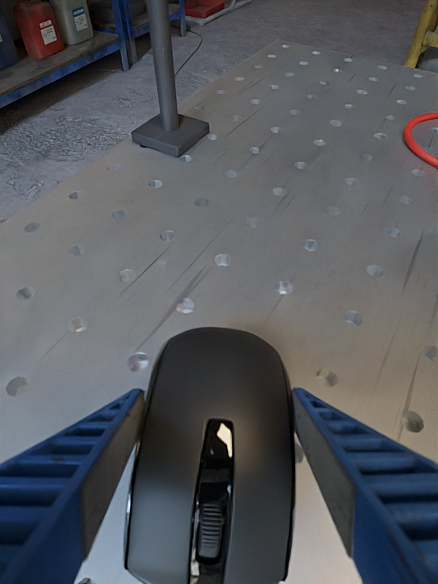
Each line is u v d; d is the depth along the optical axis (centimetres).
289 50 55.6
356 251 28.3
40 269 26.9
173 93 34.7
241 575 12.0
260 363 14.7
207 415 13.1
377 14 323.1
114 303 25.0
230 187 33.3
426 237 29.4
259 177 34.3
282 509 12.6
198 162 35.8
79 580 15.5
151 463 12.7
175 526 12.1
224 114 42.2
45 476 9.4
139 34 237.5
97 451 9.8
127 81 225.1
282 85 47.4
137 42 270.0
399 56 257.0
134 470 12.8
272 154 36.9
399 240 29.1
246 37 278.0
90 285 26.0
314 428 11.6
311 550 16.3
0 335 23.3
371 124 41.0
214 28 291.4
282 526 12.5
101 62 244.9
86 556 8.4
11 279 26.3
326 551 16.3
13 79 179.8
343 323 24.1
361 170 35.2
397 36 285.1
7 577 5.6
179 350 14.9
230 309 24.7
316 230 29.8
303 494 17.8
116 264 27.3
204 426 13.0
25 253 27.9
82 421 11.9
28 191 154.2
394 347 23.0
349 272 26.9
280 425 13.6
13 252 28.0
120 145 37.8
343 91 46.5
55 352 22.6
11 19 214.9
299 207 31.6
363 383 21.4
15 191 154.2
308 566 15.9
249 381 14.0
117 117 195.4
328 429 11.3
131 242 28.7
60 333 23.5
